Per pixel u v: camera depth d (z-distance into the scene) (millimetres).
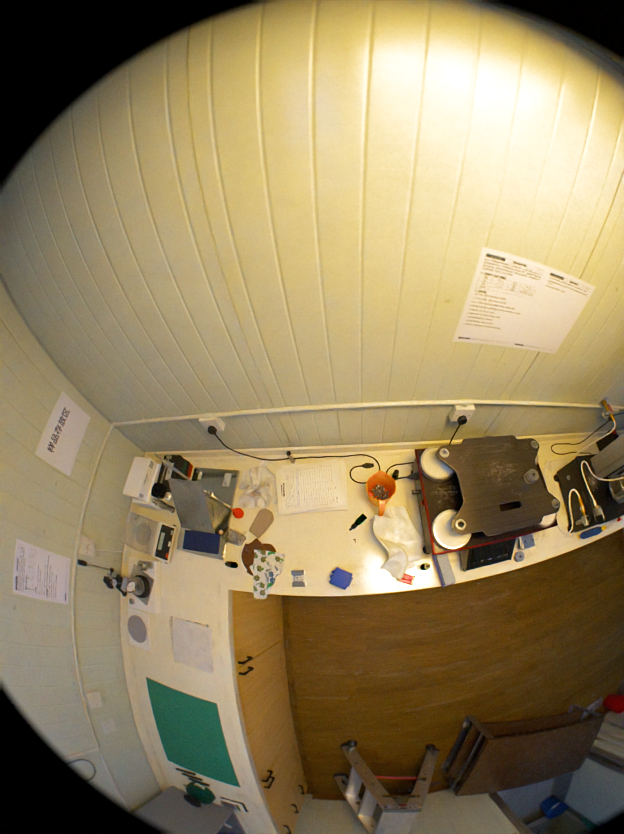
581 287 509
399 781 679
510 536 869
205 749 347
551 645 1331
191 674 595
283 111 171
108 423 817
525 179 291
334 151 267
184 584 830
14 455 249
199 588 835
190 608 776
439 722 1049
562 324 637
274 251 441
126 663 485
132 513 927
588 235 367
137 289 406
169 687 515
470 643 1424
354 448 1211
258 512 1032
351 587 916
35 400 357
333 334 669
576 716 759
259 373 765
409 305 605
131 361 596
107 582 566
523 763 489
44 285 209
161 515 984
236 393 828
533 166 258
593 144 147
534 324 648
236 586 869
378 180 330
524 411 1072
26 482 299
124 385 675
